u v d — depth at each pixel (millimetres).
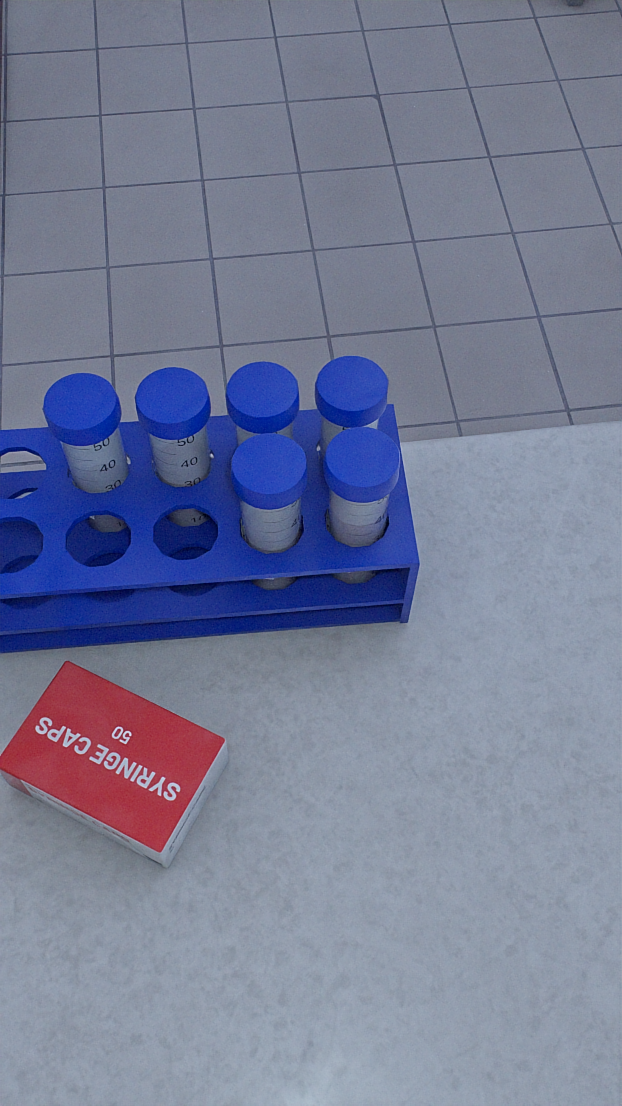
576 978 474
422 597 569
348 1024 463
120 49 2227
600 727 533
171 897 489
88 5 2300
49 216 1979
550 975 474
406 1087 451
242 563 504
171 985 470
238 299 1882
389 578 544
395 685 543
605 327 1857
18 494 570
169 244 1947
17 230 1960
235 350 1822
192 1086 451
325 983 471
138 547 508
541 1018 466
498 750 526
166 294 1885
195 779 486
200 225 1973
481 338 1842
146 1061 455
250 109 2138
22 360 1805
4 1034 460
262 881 493
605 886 494
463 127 2118
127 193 2013
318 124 2118
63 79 2176
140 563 503
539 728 533
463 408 1765
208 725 531
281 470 467
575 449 620
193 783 485
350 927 483
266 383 491
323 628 559
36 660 548
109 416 482
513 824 508
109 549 551
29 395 1768
